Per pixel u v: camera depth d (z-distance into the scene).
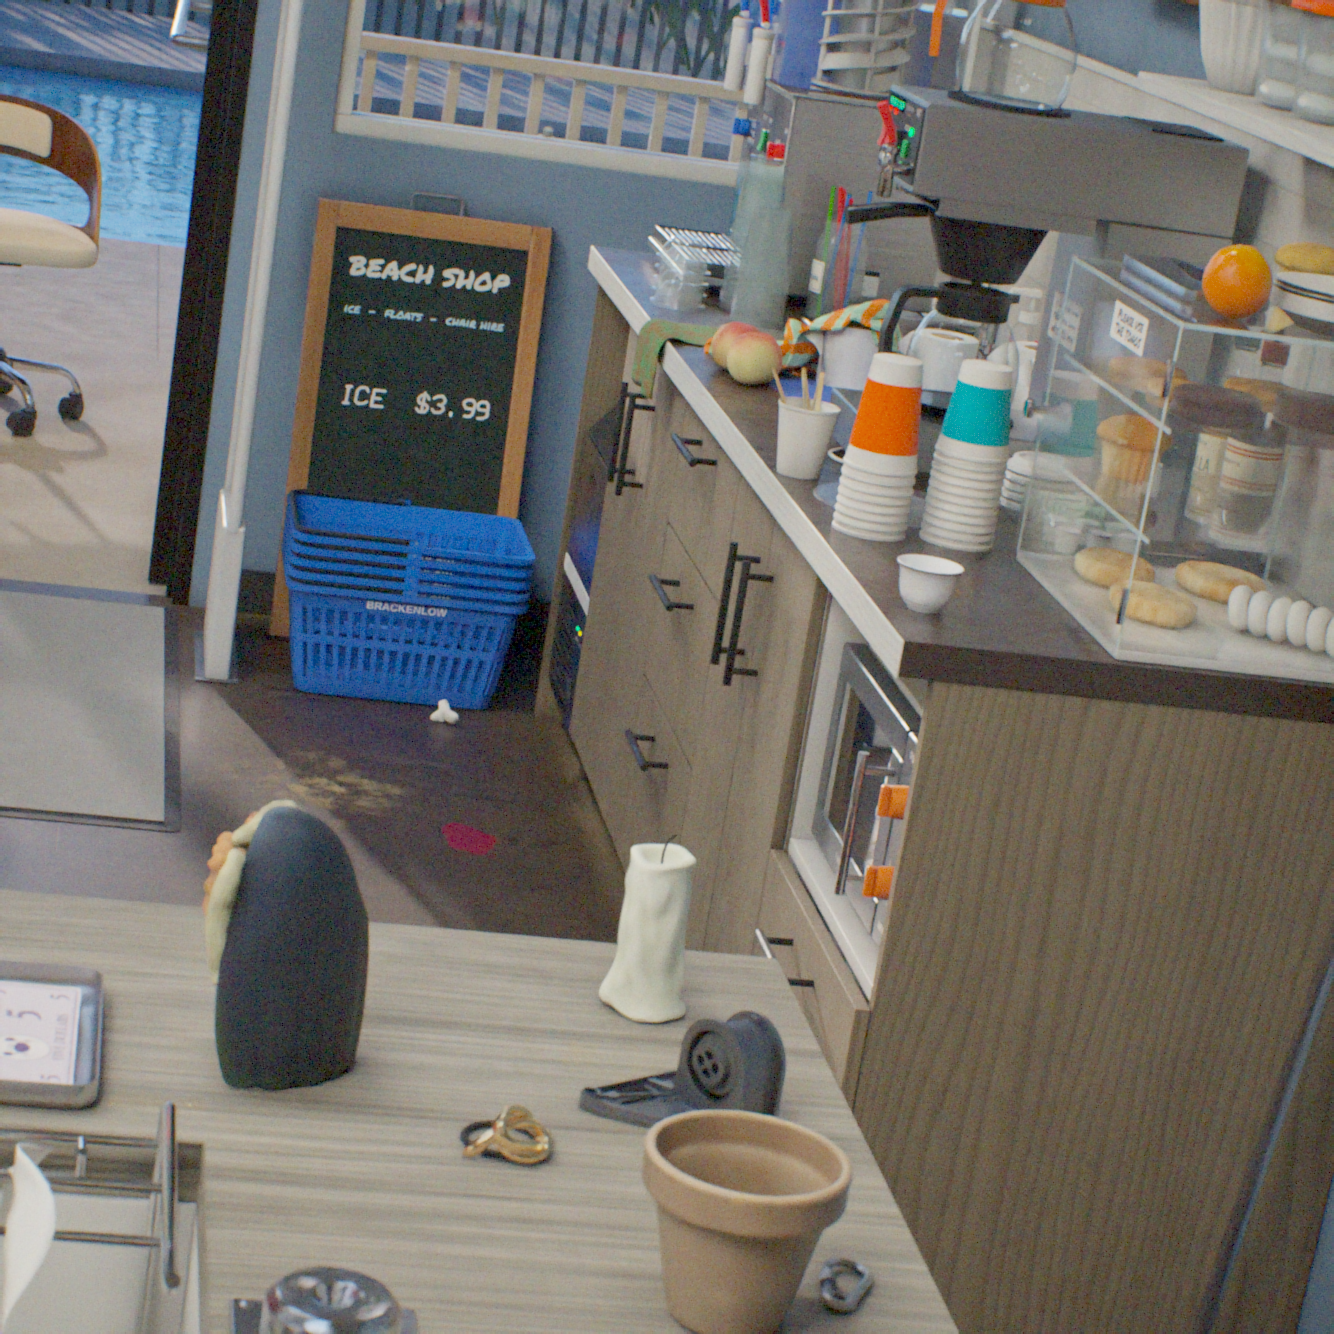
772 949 3.851
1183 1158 3.553
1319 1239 3.610
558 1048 2.068
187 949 2.134
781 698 3.942
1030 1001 3.464
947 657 3.326
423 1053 2.026
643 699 4.873
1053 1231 3.555
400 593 5.799
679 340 4.886
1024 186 4.010
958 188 3.998
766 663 4.047
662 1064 2.069
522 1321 1.699
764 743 4.011
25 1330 1.865
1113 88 4.754
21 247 7.400
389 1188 1.830
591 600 5.455
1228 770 3.417
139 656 5.907
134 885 4.788
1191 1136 3.546
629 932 2.127
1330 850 3.465
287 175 6.093
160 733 5.486
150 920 2.174
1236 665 3.395
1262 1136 3.435
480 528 6.097
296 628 5.822
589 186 6.188
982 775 3.375
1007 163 3.998
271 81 6.035
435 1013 2.093
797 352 4.679
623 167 6.199
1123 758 3.394
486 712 5.931
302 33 6.016
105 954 2.103
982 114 3.974
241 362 5.969
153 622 6.139
